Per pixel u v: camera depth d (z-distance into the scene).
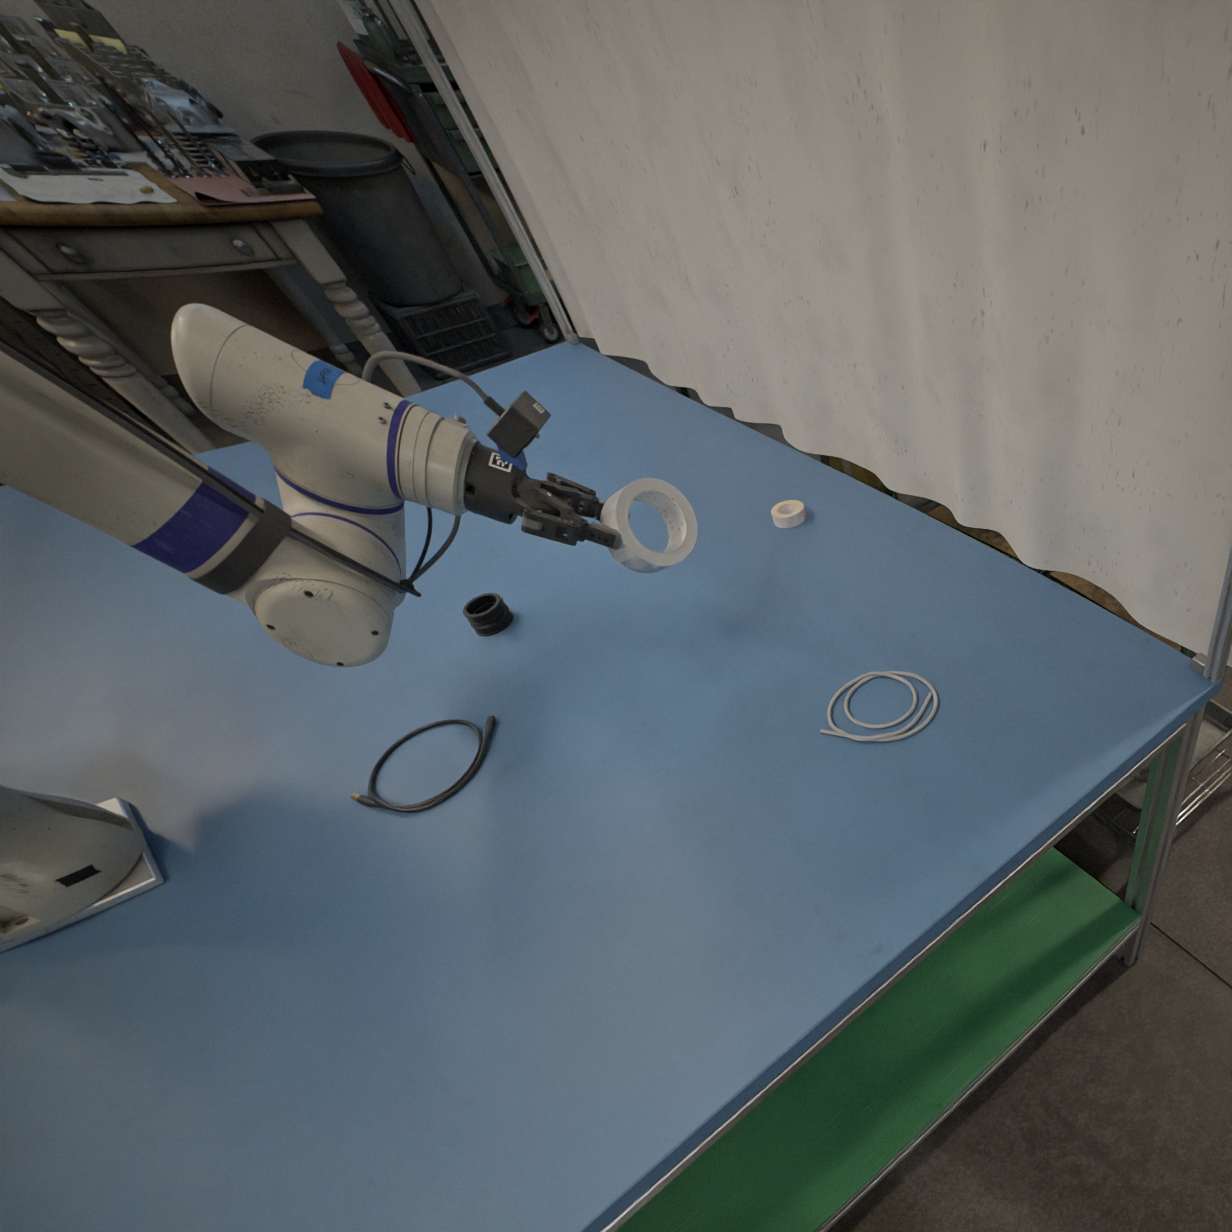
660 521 1.163
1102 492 0.891
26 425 0.538
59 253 2.119
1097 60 0.574
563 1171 0.622
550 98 1.142
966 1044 1.246
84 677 1.002
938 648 0.957
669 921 0.754
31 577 1.129
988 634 0.969
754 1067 0.671
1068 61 0.589
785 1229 1.096
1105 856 1.715
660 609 1.032
